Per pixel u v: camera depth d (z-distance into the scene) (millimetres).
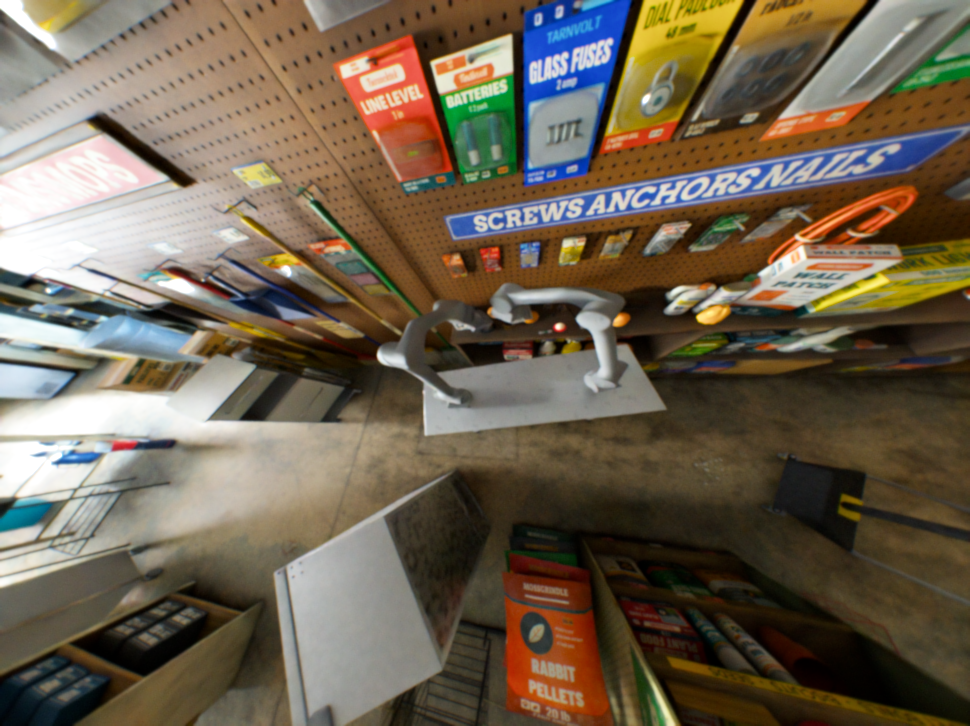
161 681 976
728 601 737
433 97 376
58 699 880
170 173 509
